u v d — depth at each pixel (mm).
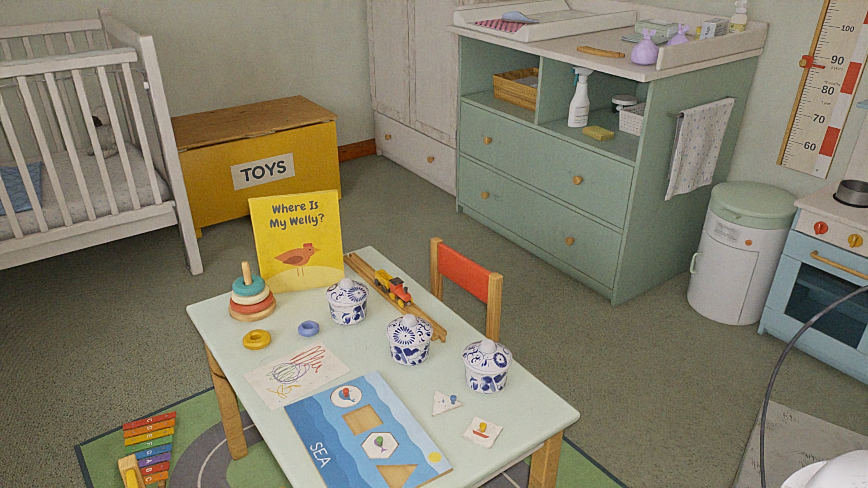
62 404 1882
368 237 2815
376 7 3217
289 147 2886
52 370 2018
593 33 2413
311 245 1478
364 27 3378
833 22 1995
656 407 1875
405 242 2774
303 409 1162
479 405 1184
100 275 2527
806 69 2100
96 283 2475
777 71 2195
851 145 2067
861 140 2003
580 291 2430
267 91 3202
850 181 1959
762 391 1937
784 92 2196
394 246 2742
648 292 2424
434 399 1191
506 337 2174
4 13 2441
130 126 2819
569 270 2521
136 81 2397
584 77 2285
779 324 2100
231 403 1598
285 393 1211
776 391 1937
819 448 799
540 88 2323
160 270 2562
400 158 3461
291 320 1422
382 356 1311
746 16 2139
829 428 829
